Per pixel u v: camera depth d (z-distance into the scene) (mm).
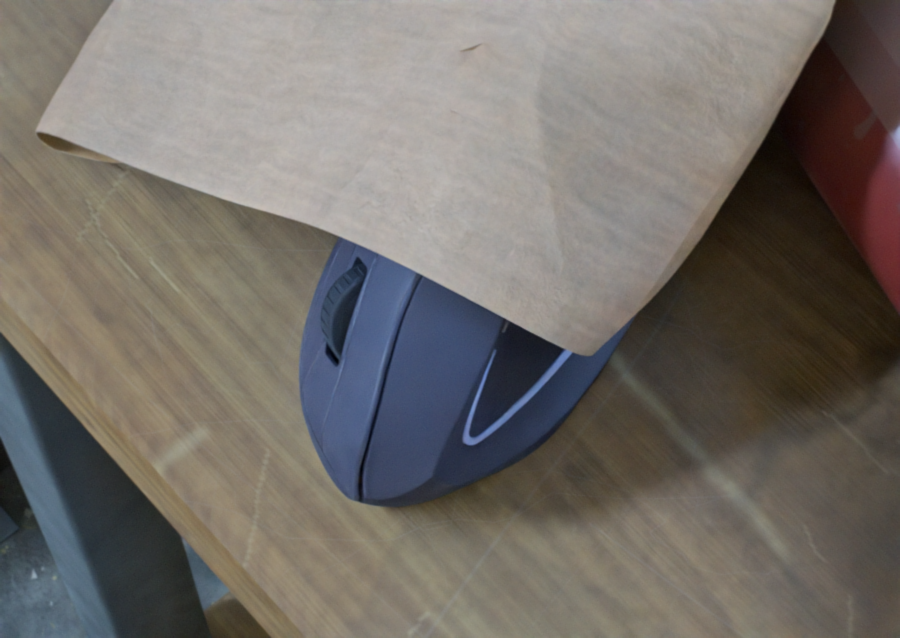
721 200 467
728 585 482
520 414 485
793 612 479
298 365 507
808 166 499
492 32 452
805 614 479
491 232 448
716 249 519
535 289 452
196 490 493
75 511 817
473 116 448
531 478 494
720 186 461
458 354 453
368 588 483
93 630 973
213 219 524
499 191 448
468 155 447
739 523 489
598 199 454
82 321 512
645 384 504
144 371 506
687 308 512
